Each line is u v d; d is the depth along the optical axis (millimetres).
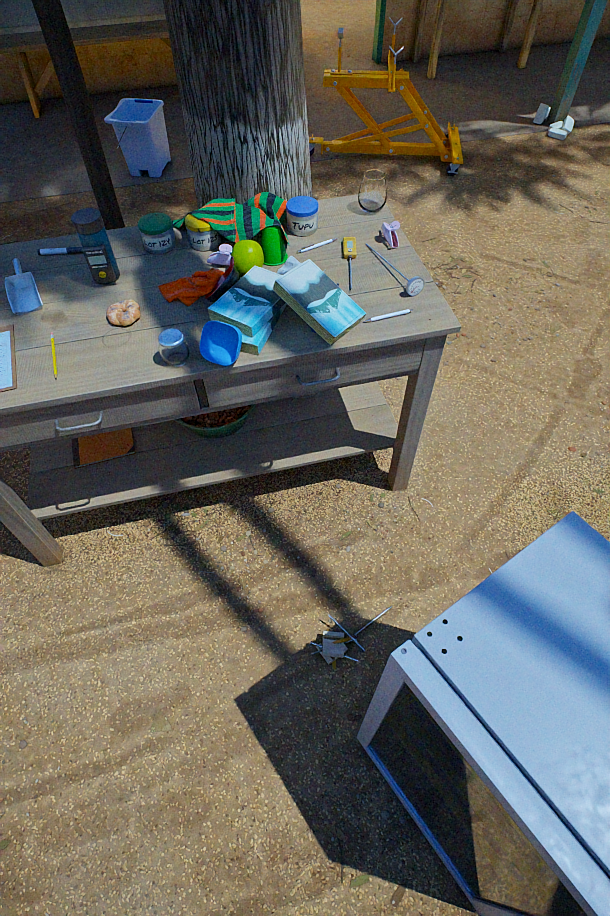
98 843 1418
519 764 773
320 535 1937
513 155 3567
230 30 1547
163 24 3850
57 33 1717
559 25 4623
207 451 1894
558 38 4704
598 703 812
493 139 3703
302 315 1351
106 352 1356
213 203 1613
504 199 3249
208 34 1560
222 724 1582
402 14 4289
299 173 1964
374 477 2084
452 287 2762
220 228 1548
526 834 743
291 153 1882
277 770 1511
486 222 3107
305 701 1616
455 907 1334
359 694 1625
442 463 2119
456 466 2109
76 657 1700
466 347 2501
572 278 2793
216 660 1689
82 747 1551
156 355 1348
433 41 4126
